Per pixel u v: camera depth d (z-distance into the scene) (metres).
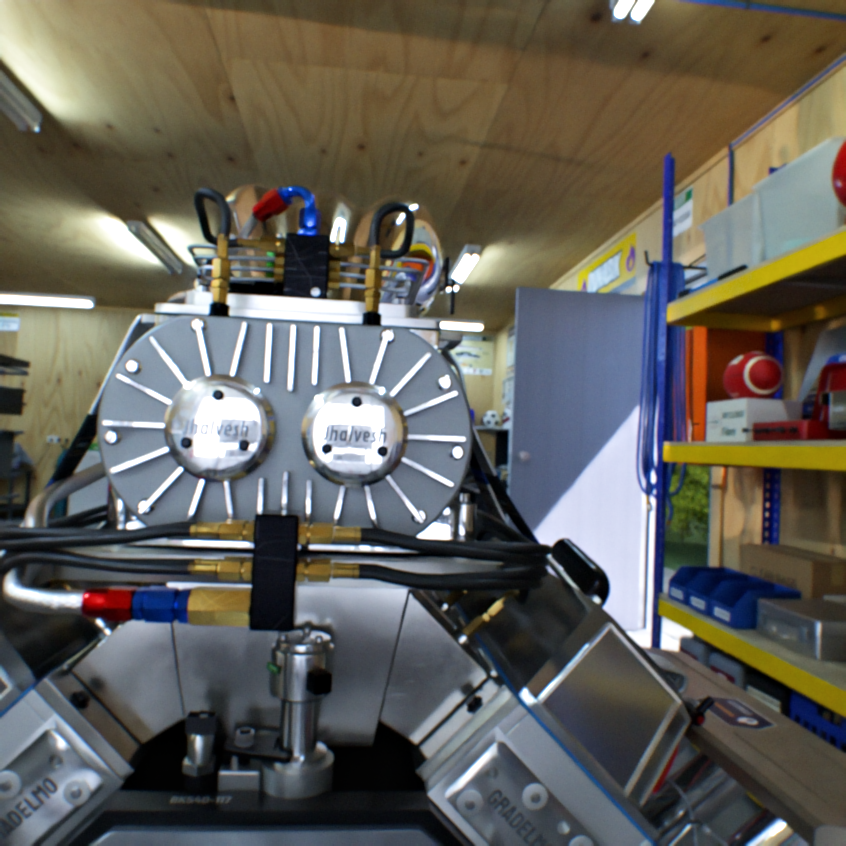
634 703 0.600
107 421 0.519
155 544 0.573
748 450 2.200
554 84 2.941
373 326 0.552
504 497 0.695
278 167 3.970
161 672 0.604
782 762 0.674
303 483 0.541
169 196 4.523
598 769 0.581
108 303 8.330
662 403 2.823
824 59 2.654
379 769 0.693
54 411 8.453
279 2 2.465
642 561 4.277
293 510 0.539
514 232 4.968
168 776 0.629
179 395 0.515
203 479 0.524
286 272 0.630
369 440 0.526
